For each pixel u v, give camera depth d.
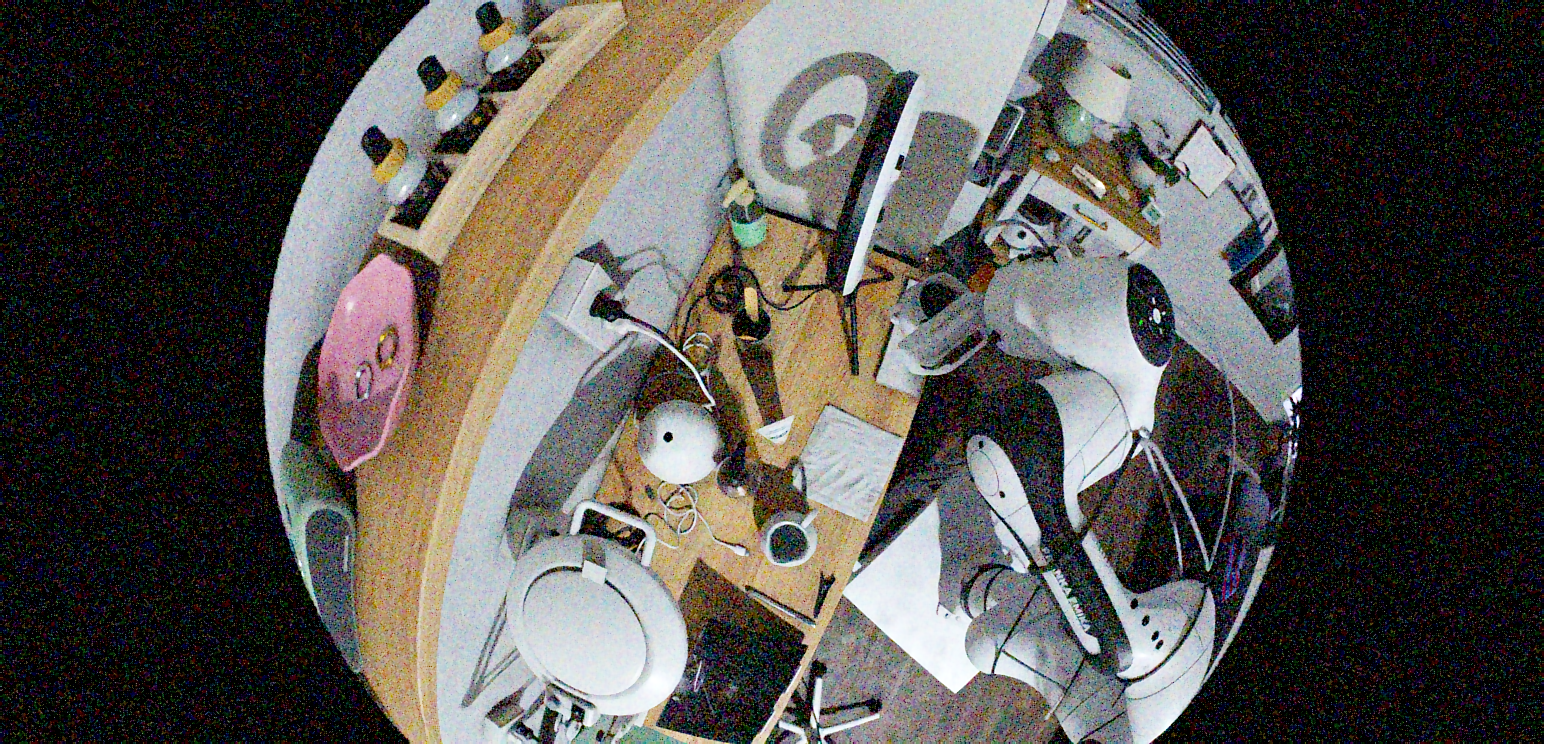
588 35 0.196
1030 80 1.056
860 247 0.381
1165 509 1.423
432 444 0.163
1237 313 1.239
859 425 0.779
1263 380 1.360
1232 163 0.637
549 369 0.503
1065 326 0.293
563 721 0.350
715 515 0.755
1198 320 1.521
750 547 0.743
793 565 0.687
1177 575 1.181
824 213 0.857
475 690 0.449
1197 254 1.204
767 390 0.800
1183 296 1.476
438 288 0.181
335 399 0.157
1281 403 1.269
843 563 0.734
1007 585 0.651
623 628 0.379
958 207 1.490
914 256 0.868
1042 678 0.433
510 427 0.459
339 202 0.145
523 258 0.181
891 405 0.790
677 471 0.665
